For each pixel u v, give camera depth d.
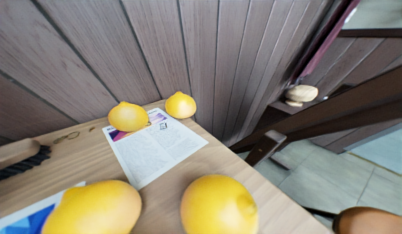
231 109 0.613
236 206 0.083
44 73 0.186
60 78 0.200
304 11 0.413
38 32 0.159
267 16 0.341
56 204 0.136
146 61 0.253
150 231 0.115
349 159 0.958
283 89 0.837
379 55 0.600
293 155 1.009
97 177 0.161
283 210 0.124
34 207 0.135
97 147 0.203
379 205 0.713
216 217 0.079
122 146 0.203
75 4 0.159
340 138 0.923
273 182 0.843
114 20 0.188
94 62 0.209
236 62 0.400
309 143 1.103
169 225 0.118
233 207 0.083
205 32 0.278
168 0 0.206
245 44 0.368
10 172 0.164
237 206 0.083
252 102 0.698
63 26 0.166
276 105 0.848
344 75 0.728
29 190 0.151
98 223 0.084
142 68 0.257
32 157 0.176
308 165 0.933
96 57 0.206
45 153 0.198
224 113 0.601
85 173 0.166
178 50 0.272
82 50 0.191
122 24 0.196
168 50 0.261
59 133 0.237
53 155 0.194
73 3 0.158
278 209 0.125
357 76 0.691
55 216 0.084
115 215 0.091
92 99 0.246
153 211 0.128
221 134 0.777
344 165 0.920
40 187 0.153
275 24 0.379
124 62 0.232
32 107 0.205
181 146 0.197
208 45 0.304
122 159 0.182
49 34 0.165
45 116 0.223
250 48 0.391
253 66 0.469
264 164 0.955
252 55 0.420
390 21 0.533
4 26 0.144
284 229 0.112
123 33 0.204
